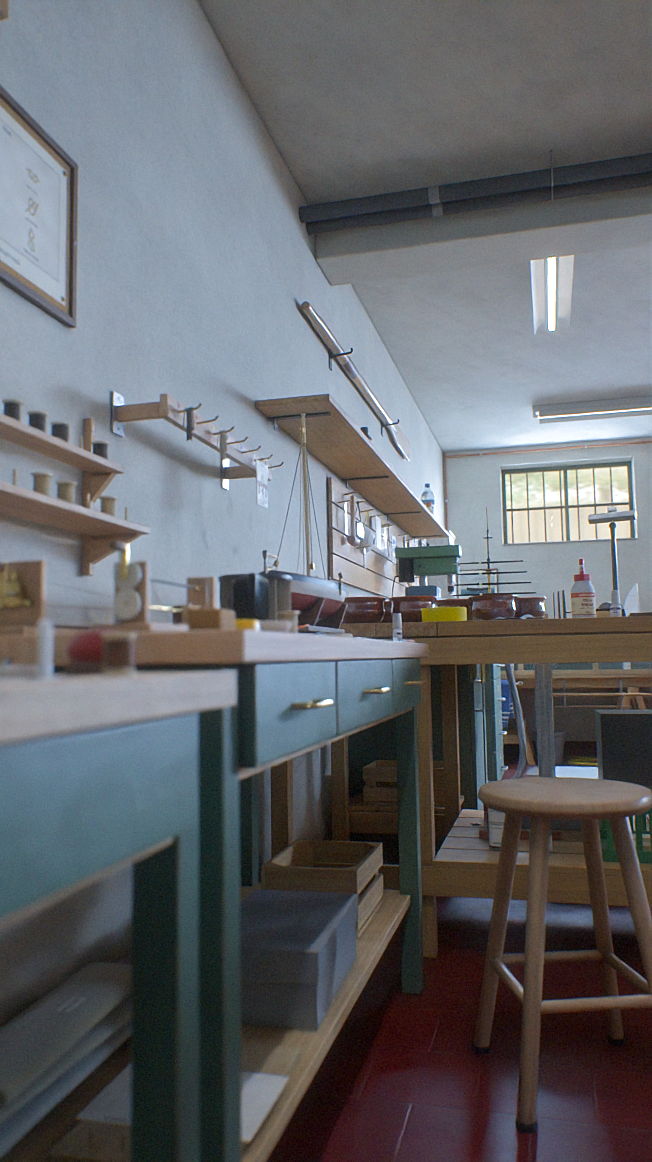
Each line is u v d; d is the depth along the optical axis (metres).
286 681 0.989
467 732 3.204
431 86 2.446
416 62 2.346
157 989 0.727
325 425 2.613
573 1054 1.643
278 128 2.628
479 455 6.788
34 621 1.002
